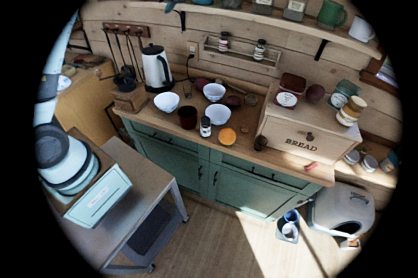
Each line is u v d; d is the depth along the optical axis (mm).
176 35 907
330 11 478
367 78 667
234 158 768
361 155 821
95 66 1130
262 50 758
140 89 763
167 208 1136
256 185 878
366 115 826
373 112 797
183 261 1092
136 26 922
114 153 733
